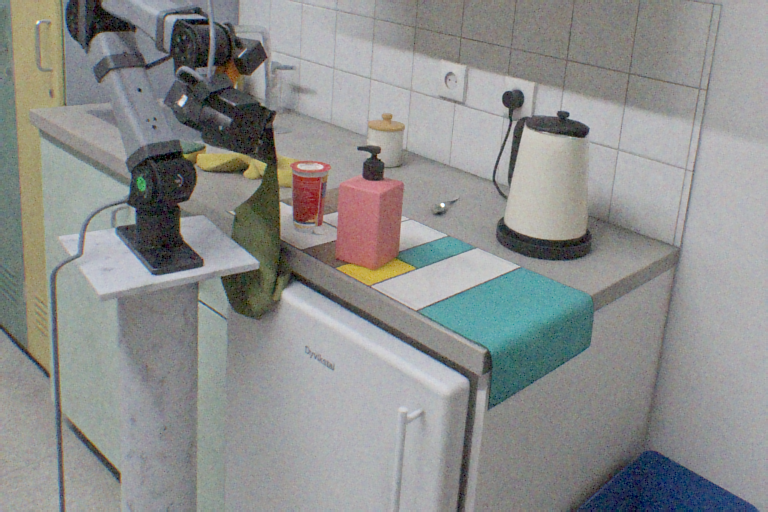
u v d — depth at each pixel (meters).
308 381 1.193
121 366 1.181
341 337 1.125
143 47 2.086
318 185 1.291
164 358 1.171
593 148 1.547
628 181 1.505
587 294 1.197
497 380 1.015
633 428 1.490
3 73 2.166
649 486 1.519
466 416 1.043
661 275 1.423
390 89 1.904
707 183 1.409
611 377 1.348
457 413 1.021
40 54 1.918
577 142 1.293
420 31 1.814
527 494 1.195
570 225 1.330
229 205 1.396
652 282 1.396
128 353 1.164
